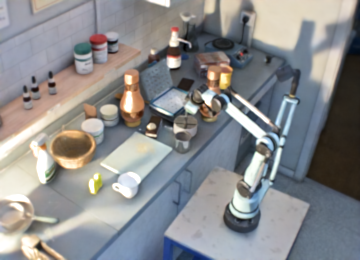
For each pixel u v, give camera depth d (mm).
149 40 2400
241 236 1761
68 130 1890
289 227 1802
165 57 2590
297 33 2499
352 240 2661
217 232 1775
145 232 1879
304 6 2382
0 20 1497
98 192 1730
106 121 2035
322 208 2876
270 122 1534
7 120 1590
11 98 1699
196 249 1705
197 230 1780
